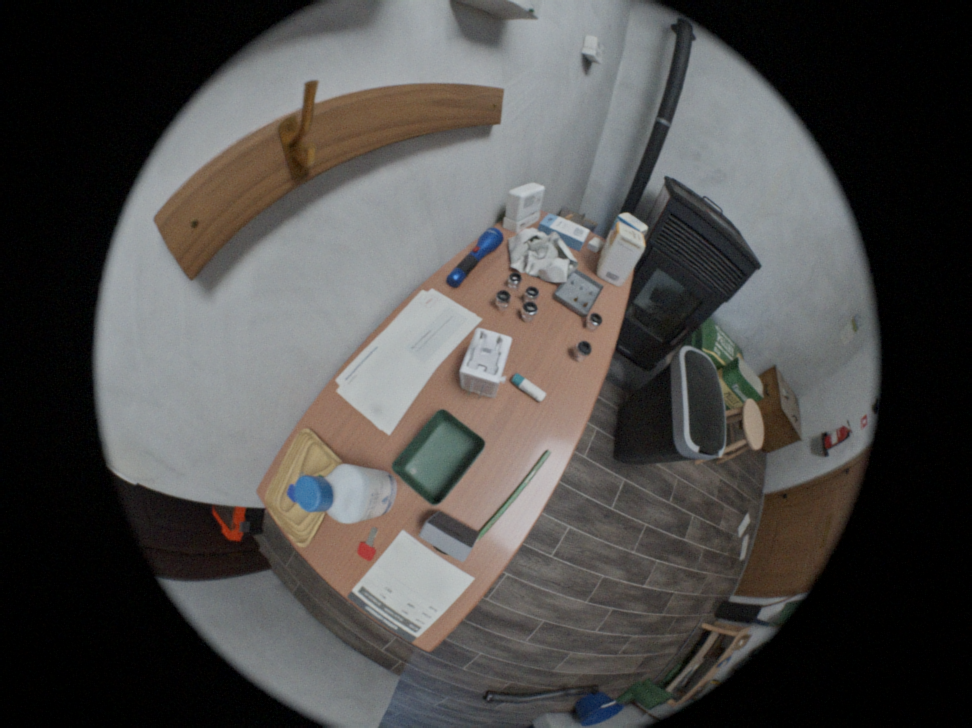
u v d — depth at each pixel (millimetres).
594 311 396
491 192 425
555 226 475
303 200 145
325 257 209
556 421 300
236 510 519
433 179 282
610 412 1196
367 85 98
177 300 64
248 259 125
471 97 186
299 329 221
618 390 1261
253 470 205
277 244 147
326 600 578
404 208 274
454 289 396
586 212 1351
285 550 669
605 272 424
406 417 290
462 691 338
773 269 609
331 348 292
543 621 647
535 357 343
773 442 870
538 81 250
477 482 259
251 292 143
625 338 1240
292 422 268
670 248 718
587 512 941
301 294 202
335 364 315
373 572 188
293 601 484
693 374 657
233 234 89
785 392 741
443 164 275
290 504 207
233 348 143
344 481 151
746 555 574
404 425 285
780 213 349
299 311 210
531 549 855
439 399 305
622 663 374
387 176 214
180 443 80
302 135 74
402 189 248
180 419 83
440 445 276
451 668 455
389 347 334
